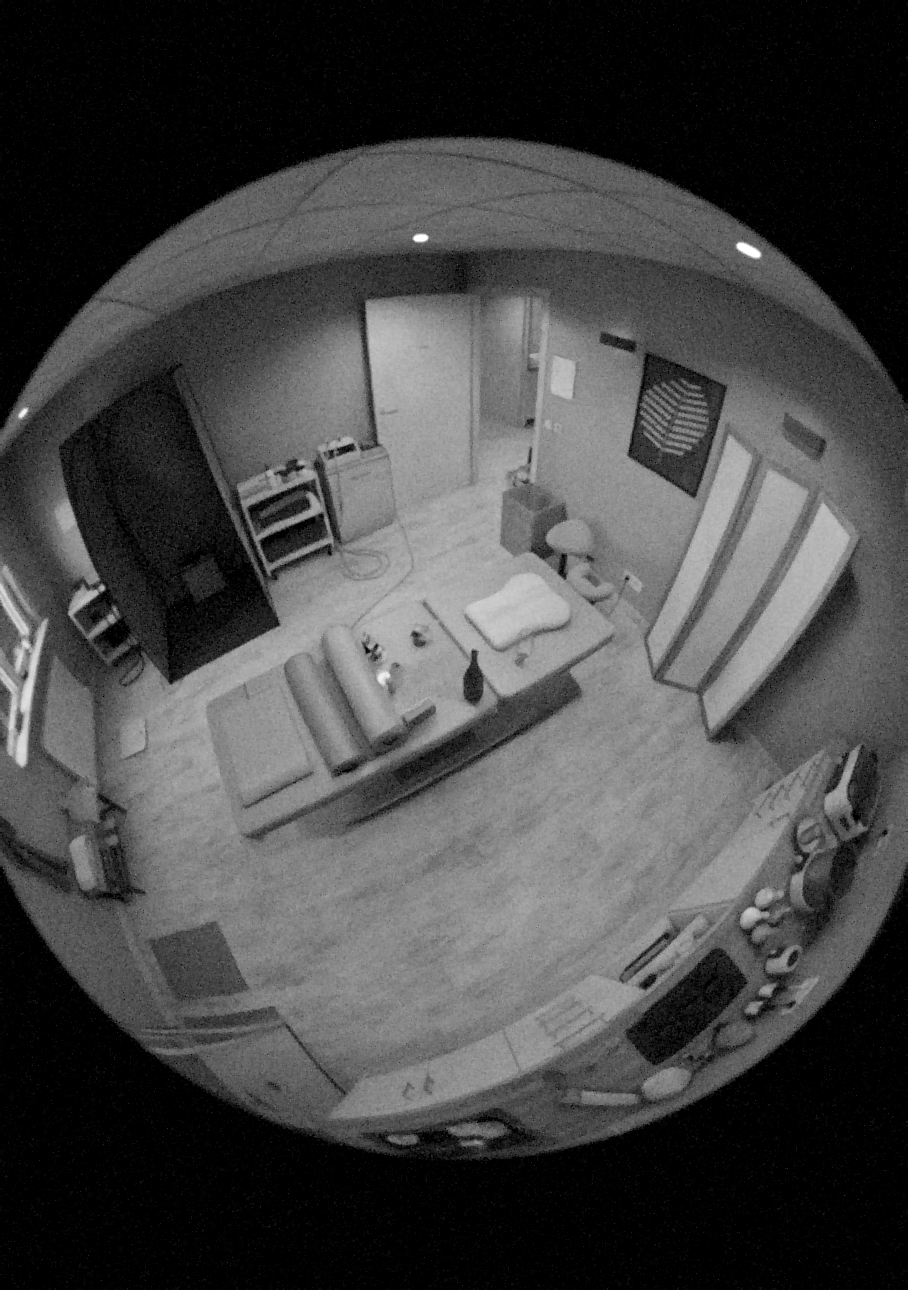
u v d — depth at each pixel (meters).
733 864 1.284
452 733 1.583
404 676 1.724
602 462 2.365
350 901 1.687
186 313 1.375
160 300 0.776
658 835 1.860
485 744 2.166
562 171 0.241
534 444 2.852
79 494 1.336
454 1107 0.481
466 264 2.111
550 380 2.322
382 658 1.778
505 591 1.962
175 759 2.112
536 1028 0.986
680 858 1.755
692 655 2.193
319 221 0.616
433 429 3.268
